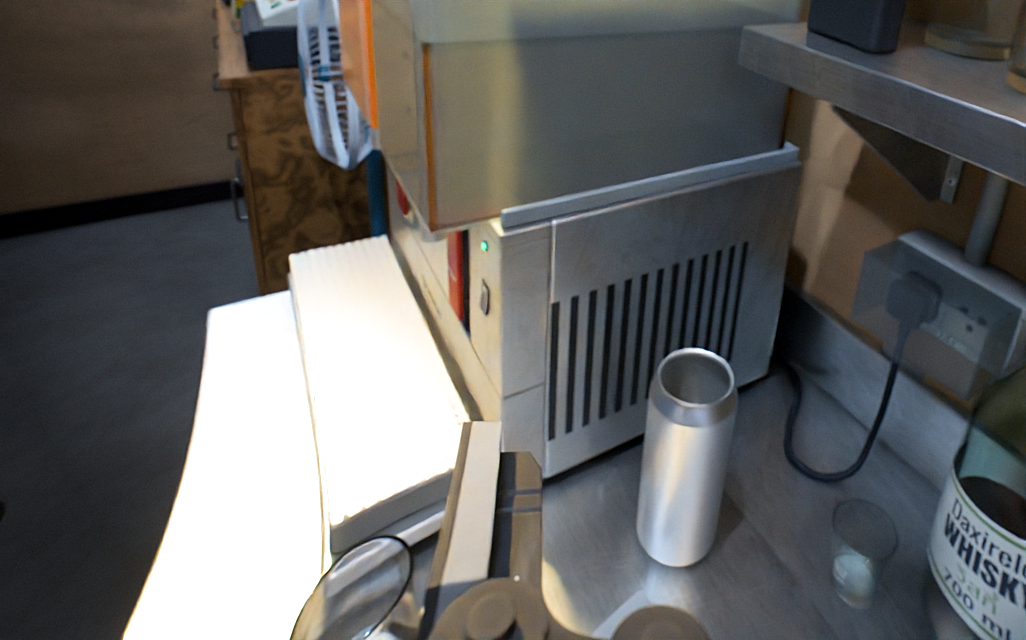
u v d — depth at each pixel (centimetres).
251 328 68.8
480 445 10.1
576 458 54.9
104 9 224.0
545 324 48.1
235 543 49.5
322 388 54.7
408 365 59.0
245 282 213.1
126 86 232.9
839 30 42.7
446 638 6.8
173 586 48.0
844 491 57.1
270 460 54.8
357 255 74.5
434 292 62.6
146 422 164.5
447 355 61.3
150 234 235.2
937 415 57.2
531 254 45.2
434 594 7.5
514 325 46.4
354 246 76.4
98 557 141.3
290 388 61.7
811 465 59.6
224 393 60.9
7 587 141.0
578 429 53.9
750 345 64.8
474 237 48.5
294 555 48.4
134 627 46.8
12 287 211.4
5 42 218.3
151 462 155.5
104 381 176.4
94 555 141.8
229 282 212.4
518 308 46.1
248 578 47.6
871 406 63.6
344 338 60.8
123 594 135.5
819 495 56.5
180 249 227.6
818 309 68.4
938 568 45.7
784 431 63.2
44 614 136.2
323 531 46.9
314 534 49.5
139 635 46.4
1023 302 47.9
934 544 46.4
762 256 61.3
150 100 237.5
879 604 48.4
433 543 49.1
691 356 49.0
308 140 156.0
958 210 55.1
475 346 52.0
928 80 35.6
